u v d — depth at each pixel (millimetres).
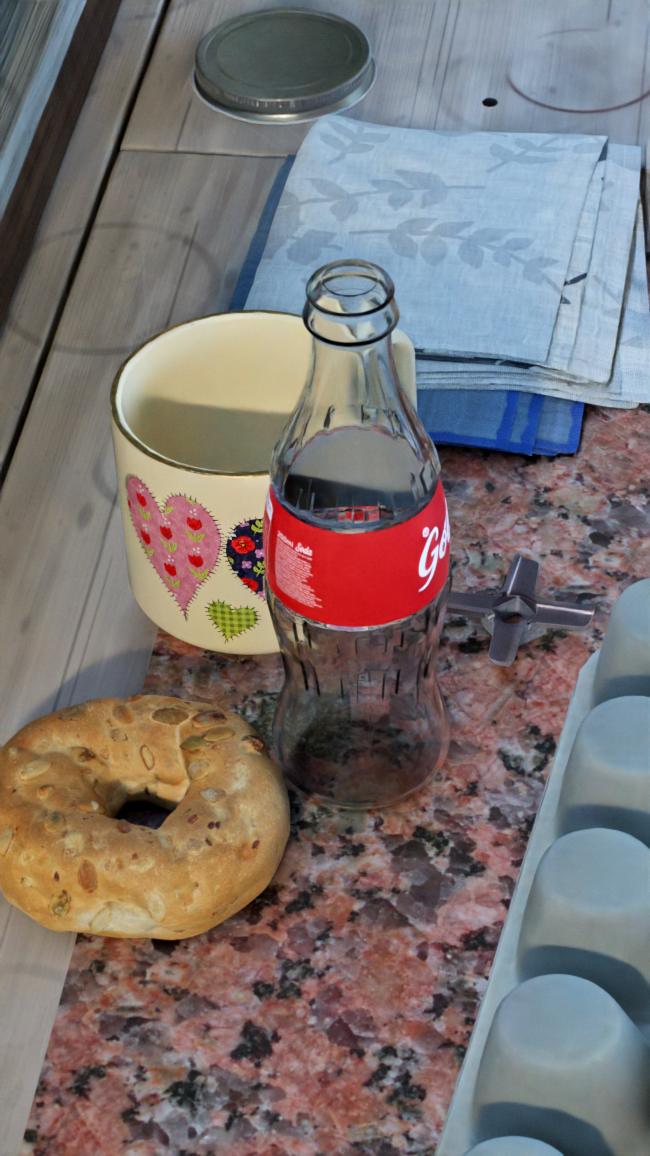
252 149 1076
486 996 687
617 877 674
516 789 812
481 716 835
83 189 1059
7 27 1027
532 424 928
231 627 841
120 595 886
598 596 873
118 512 917
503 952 697
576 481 915
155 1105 732
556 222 998
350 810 808
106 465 935
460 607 857
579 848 682
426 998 755
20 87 996
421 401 936
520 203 1007
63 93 1066
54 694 853
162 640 865
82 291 1010
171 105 1101
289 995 758
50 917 767
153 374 856
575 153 1041
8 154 968
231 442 892
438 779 816
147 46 1138
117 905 763
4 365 979
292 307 965
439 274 975
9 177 972
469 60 1119
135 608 881
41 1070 741
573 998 647
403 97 1100
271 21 1126
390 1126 724
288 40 1114
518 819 803
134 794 804
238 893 768
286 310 963
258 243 1002
